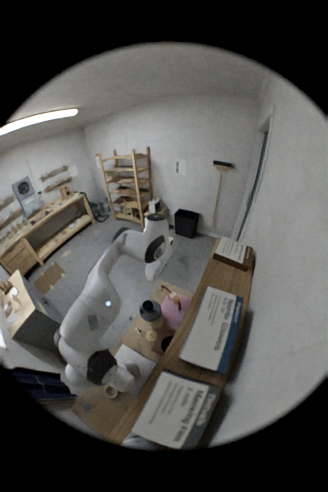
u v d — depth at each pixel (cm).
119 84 75.5
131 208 300.6
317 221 14.8
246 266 46.5
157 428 11.3
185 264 231.8
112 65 40.4
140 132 202.4
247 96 90.6
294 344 11.4
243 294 41.7
